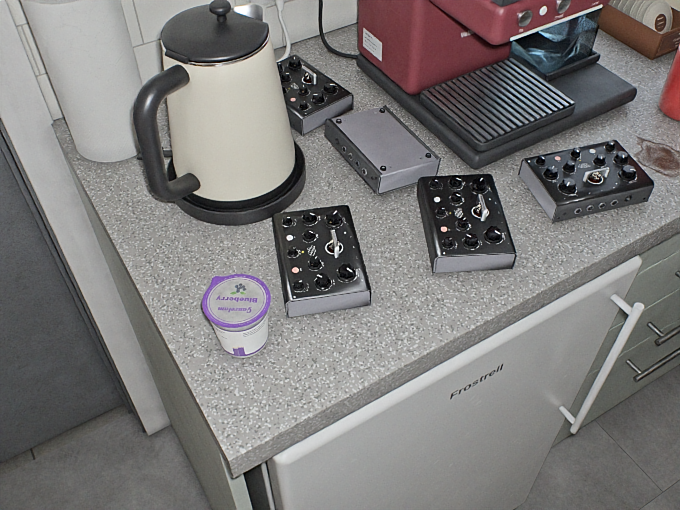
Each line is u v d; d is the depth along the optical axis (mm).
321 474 783
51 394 1536
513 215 858
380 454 841
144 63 1011
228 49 713
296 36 1125
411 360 715
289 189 864
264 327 699
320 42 1133
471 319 750
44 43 805
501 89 958
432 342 730
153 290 781
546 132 932
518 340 838
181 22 747
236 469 662
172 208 870
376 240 831
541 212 861
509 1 738
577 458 1605
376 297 772
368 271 798
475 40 960
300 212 816
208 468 999
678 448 1620
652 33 1069
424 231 832
